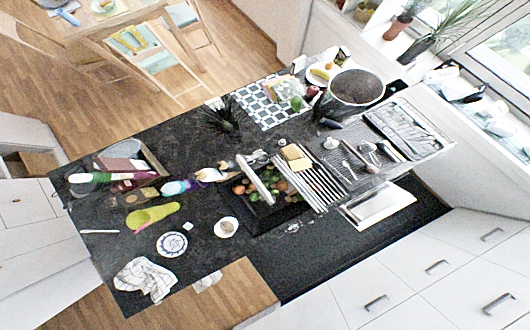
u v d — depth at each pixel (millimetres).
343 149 597
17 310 907
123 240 550
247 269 1317
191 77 1709
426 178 1351
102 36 1045
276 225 568
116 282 473
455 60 882
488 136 816
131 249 544
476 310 687
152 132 632
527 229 895
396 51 932
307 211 559
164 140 624
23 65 1781
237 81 1689
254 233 583
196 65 1740
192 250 540
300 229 1374
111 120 1621
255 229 620
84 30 937
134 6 959
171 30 1296
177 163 604
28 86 1723
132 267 486
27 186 1127
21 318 900
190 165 601
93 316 1268
